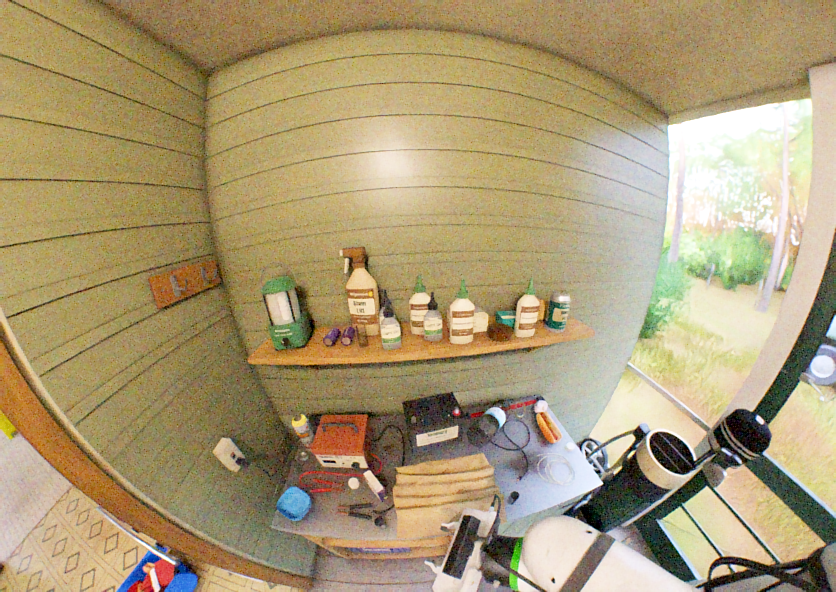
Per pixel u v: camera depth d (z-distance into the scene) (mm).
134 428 203
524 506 461
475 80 433
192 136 337
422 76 421
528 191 581
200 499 304
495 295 708
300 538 655
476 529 288
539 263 679
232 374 590
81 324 126
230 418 533
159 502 189
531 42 355
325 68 377
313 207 545
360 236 595
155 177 262
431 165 537
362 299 584
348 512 457
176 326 381
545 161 545
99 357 159
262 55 312
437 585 218
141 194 237
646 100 425
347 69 390
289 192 514
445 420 650
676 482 333
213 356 513
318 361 515
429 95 451
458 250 640
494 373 839
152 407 265
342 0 214
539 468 574
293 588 496
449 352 540
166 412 303
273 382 755
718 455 229
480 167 548
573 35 279
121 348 213
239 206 501
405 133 494
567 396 975
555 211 614
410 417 667
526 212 610
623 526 646
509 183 569
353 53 366
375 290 588
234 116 384
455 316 537
